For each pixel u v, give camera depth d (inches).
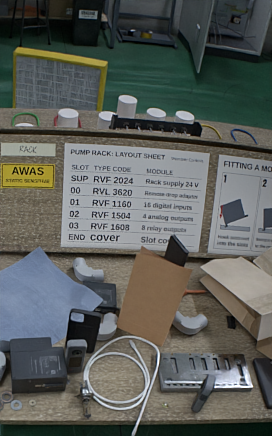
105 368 48.84
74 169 53.04
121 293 54.52
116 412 46.06
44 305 53.05
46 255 56.85
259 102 150.94
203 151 51.82
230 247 56.87
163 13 177.64
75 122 70.15
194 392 47.36
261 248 56.83
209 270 53.24
